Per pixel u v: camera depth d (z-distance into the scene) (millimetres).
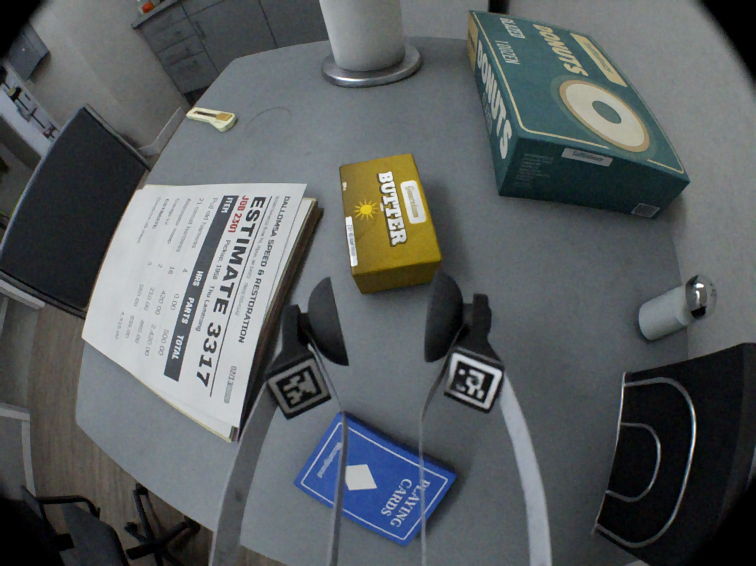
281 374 96
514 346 204
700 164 154
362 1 233
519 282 221
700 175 158
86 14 534
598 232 225
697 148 153
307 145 305
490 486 169
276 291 233
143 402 223
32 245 294
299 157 300
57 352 1148
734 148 94
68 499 367
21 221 260
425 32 1044
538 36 246
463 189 258
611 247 218
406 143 287
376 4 239
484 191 255
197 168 326
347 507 161
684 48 112
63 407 1000
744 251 102
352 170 231
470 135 282
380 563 154
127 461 200
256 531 171
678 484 74
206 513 179
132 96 1190
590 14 291
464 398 99
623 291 202
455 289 118
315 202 261
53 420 972
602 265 214
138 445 206
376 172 227
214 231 262
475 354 92
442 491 158
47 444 907
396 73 324
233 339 220
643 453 124
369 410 203
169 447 204
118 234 293
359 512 159
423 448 188
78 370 1075
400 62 333
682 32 100
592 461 158
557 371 192
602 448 160
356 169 231
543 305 212
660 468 99
